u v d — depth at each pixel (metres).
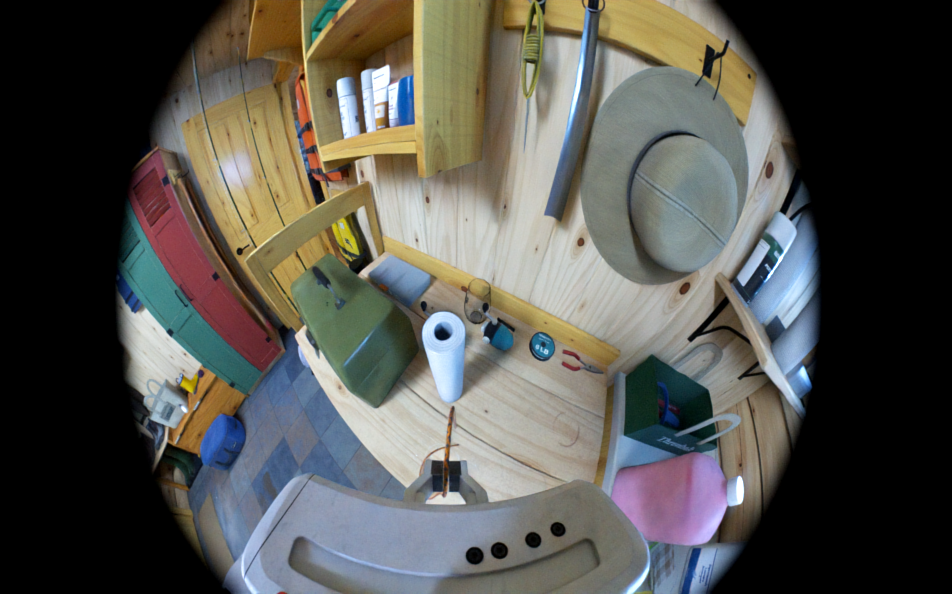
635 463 0.257
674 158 0.100
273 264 0.347
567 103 0.208
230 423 0.489
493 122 0.296
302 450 0.754
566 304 0.457
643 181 0.156
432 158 0.228
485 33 0.167
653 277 0.267
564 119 0.229
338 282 0.377
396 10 0.121
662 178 0.122
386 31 0.178
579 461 0.297
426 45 0.118
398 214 0.616
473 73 0.205
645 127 0.141
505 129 0.295
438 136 0.217
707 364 0.226
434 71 0.150
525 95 0.204
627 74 0.119
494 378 0.445
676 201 0.121
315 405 1.000
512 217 0.407
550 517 0.054
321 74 0.212
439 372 0.262
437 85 0.167
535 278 0.469
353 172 0.611
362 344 0.289
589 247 0.341
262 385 0.937
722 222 0.078
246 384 0.771
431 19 0.098
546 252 0.413
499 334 0.466
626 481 0.208
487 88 0.255
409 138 0.207
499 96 0.257
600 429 0.340
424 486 0.086
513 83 0.229
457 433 0.354
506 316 0.577
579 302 0.430
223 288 0.546
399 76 0.297
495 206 0.414
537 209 0.363
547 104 0.227
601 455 0.364
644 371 0.347
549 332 0.523
